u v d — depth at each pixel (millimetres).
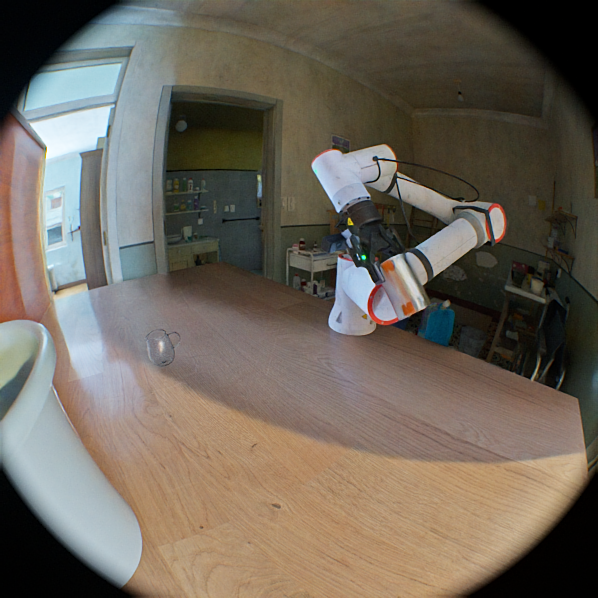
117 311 816
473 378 489
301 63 1591
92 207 1820
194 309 868
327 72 1793
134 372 498
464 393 445
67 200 3164
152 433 343
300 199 2083
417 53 1272
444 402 431
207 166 3270
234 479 288
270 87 1535
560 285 1308
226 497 255
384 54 1458
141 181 1232
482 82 1306
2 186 269
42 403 77
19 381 136
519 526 112
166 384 478
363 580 124
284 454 342
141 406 400
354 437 375
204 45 1030
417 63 1463
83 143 2639
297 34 1264
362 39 1258
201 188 3232
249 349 640
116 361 524
